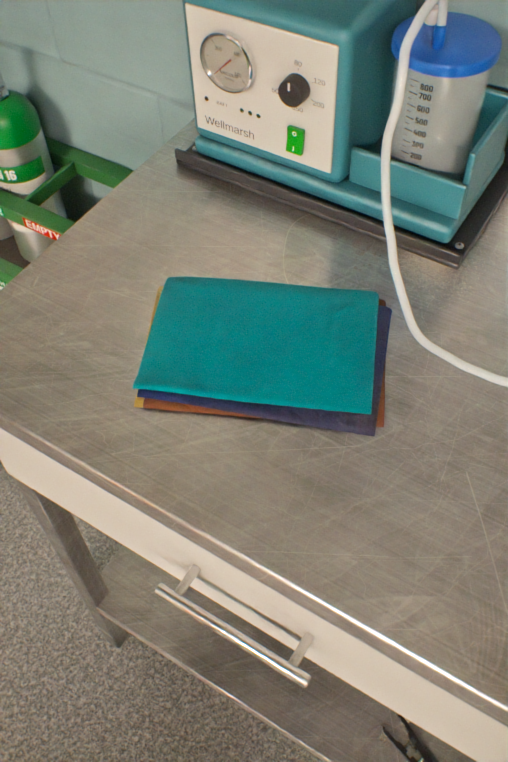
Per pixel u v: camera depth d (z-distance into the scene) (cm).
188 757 135.6
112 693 142.9
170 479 67.7
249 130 86.0
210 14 77.6
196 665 123.6
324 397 71.6
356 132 82.3
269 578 62.8
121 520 77.6
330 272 82.9
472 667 56.9
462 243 83.8
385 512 65.0
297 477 67.4
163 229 88.1
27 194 136.6
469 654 57.5
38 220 129.3
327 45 72.6
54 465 77.0
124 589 131.9
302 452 69.0
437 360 74.9
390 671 65.0
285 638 75.1
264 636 126.1
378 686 69.7
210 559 70.5
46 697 142.8
